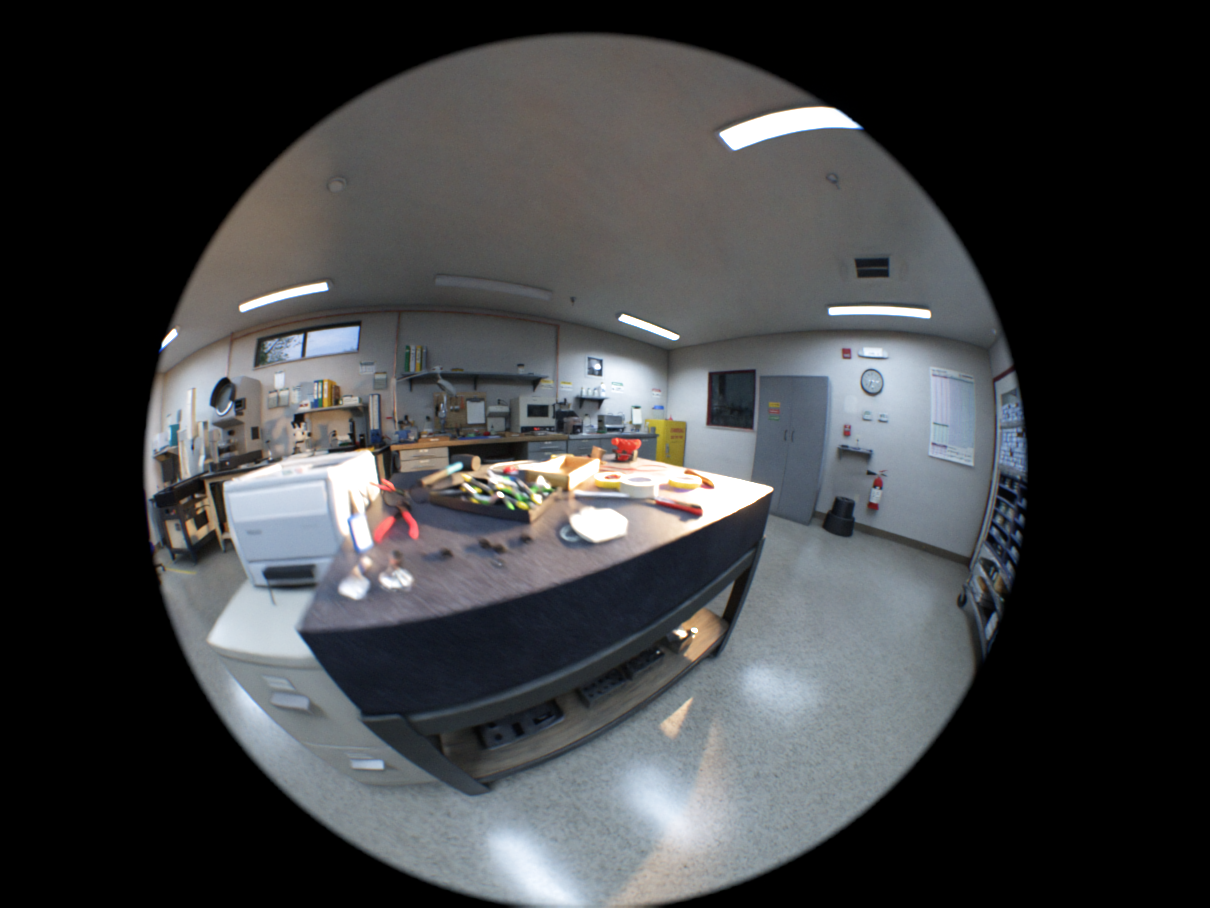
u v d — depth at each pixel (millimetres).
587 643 369
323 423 1847
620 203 997
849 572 1292
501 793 341
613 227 1247
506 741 438
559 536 442
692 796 311
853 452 1985
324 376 1745
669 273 1793
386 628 195
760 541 763
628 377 3960
